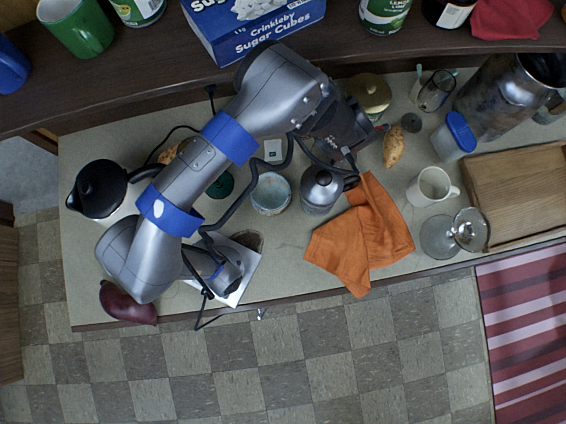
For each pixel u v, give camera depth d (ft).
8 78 1.370
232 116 0.965
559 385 5.151
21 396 5.209
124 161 2.774
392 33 1.448
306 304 5.472
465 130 2.361
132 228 1.070
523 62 2.273
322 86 0.990
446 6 1.335
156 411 5.208
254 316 5.449
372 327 5.406
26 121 1.446
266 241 2.666
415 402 5.204
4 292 5.122
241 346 5.378
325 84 1.018
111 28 1.460
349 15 1.506
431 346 5.343
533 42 1.493
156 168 2.085
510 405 5.129
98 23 1.343
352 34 1.489
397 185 2.724
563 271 5.471
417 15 1.508
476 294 5.460
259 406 5.226
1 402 5.180
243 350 5.368
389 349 5.348
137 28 1.510
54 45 1.510
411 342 5.359
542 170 2.709
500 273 5.487
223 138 0.949
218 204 2.712
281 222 2.687
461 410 5.162
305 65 0.972
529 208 2.658
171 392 5.261
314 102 1.039
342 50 1.475
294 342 5.383
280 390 5.266
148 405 5.223
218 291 2.163
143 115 2.835
